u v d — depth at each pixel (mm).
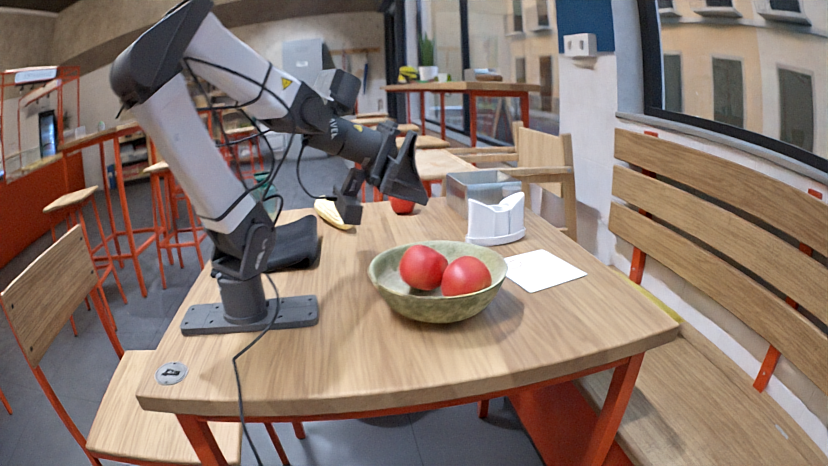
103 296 1678
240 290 489
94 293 787
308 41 5613
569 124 1529
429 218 918
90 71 5131
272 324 468
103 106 5505
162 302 2081
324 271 679
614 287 581
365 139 609
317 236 775
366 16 6092
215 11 5470
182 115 376
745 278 676
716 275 782
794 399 482
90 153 5721
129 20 5058
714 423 577
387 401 410
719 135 777
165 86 341
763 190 597
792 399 490
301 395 395
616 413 543
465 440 1217
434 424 1297
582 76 1367
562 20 1402
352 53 6261
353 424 1302
